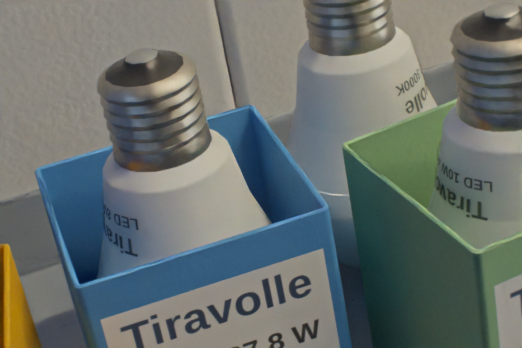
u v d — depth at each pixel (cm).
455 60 32.7
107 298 32.2
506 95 31.7
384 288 36.5
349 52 38.2
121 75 33.0
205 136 34.1
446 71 48.1
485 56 31.3
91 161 37.9
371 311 38.2
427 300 33.9
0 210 44.8
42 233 45.8
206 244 34.0
